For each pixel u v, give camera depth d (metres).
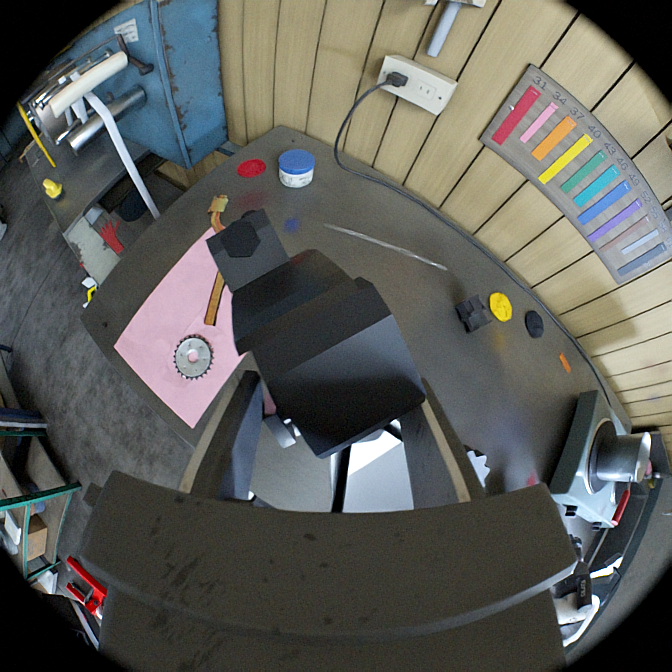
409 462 0.090
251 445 0.084
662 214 0.174
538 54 0.148
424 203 0.544
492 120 0.307
